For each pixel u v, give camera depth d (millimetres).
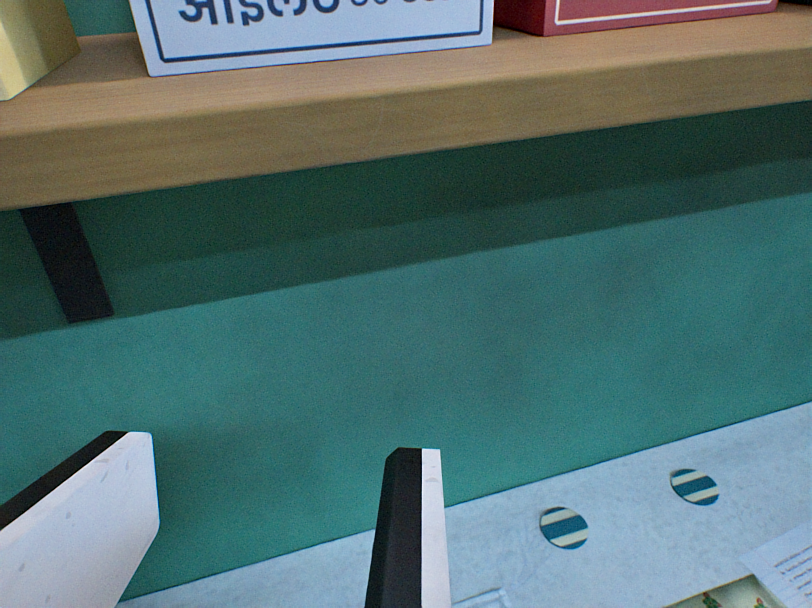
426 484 84
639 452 586
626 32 221
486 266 410
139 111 145
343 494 490
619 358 506
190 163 151
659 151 403
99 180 147
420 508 77
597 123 182
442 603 59
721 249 473
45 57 191
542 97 171
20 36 174
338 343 406
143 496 97
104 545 85
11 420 361
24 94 167
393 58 193
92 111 147
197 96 157
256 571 492
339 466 471
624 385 528
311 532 503
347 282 383
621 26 228
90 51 230
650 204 426
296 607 464
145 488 97
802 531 503
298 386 416
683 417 584
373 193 355
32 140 138
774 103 199
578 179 395
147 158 147
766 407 621
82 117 142
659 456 581
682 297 489
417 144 167
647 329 497
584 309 462
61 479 80
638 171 407
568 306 455
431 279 402
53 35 202
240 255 350
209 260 346
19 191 143
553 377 493
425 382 451
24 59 174
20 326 332
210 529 464
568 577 477
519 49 199
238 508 461
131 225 321
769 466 565
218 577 488
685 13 235
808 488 542
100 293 331
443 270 401
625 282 460
